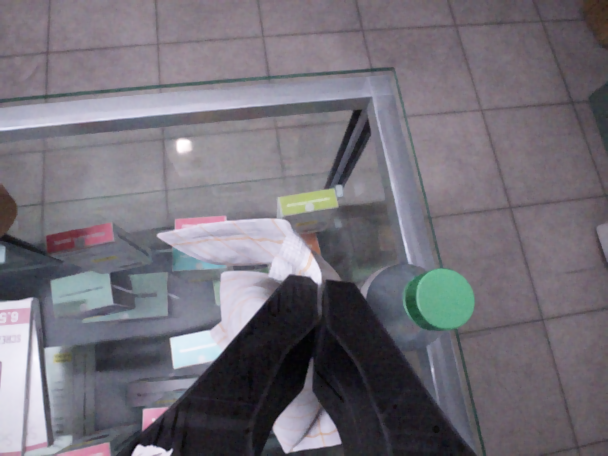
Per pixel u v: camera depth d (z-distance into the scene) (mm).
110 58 1434
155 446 68
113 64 1429
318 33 1538
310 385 200
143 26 1482
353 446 91
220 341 333
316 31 1540
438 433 77
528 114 1520
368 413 84
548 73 1582
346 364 94
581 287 1349
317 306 111
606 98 1478
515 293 1323
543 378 1255
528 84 1558
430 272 190
